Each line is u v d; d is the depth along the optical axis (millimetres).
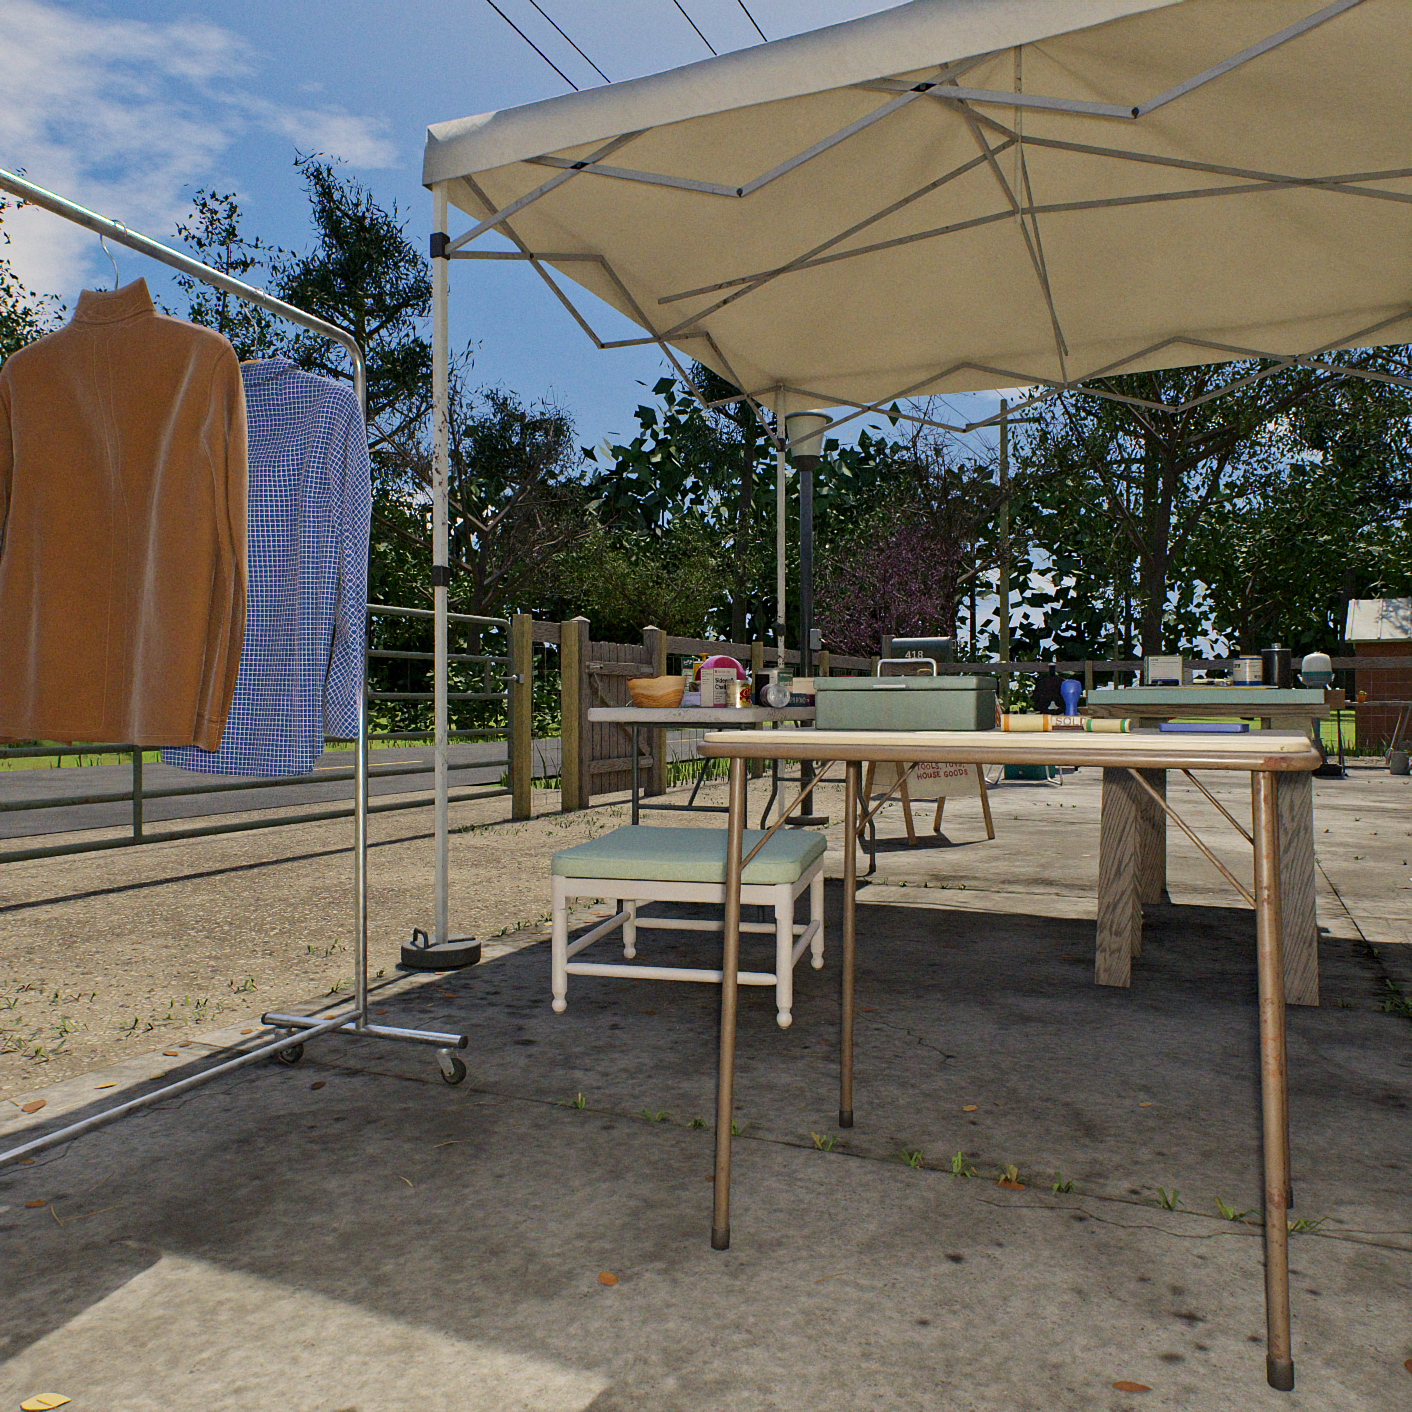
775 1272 1517
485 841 6158
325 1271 1522
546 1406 1230
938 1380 1276
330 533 1979
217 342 1687
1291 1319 1400
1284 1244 1262
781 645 5913
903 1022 2690
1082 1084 2255
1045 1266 1532
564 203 3838
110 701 1796
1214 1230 1635
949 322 5254
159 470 1705
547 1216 1683
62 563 1789
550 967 3248
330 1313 1417
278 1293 1465
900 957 3367
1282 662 3269
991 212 4643
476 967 3249
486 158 3210
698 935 3685
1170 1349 1336
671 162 3792
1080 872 5011
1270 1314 1267
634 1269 1526
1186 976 3131
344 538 1956
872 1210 1701
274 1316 1411
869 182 4403
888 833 6478
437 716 3316
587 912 4087
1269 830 1278
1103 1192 1761
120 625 1796
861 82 2786
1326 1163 1870
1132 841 3083
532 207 3816
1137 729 1754
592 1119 2071
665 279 4562
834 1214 1688
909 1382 1272
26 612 1798
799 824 6929
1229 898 4352
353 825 6939
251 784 5295
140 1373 1292
